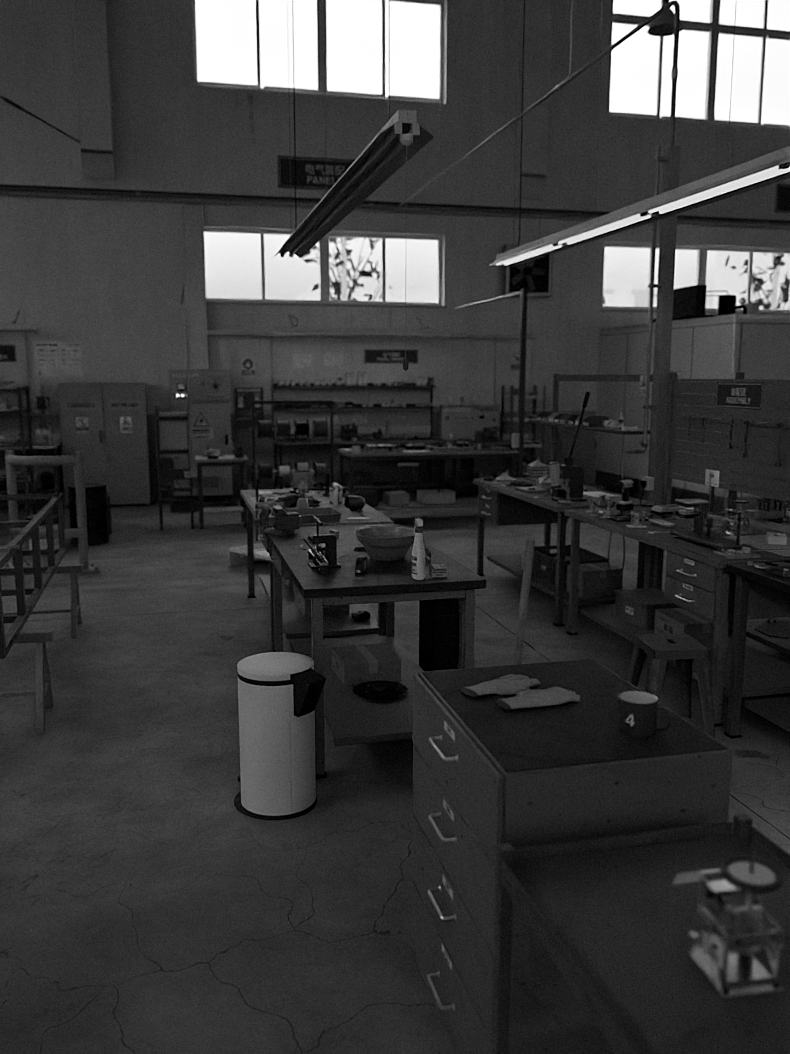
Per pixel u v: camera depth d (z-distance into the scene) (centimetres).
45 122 1164.3
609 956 150.1
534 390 1389.7
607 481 1393.1
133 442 1218.7
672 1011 137.0
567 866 177.8
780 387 502.2
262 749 356.1
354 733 403.5
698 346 1140.8
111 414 1206.5
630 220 546.0
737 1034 132.2
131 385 1206.6
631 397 1311.4
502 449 1113.1
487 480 779.2
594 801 196.9
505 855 176.3
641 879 173.2
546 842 195.7
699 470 582.6
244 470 1054.4
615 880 172.8
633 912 162.5
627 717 210.2
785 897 167.1
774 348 1084.8
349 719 420.1
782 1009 137.4
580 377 745.0
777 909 163.4
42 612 621.5
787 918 160.6
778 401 504.3
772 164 402.9
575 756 199.6
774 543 482.9
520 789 192.1
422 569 396.9
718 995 140.6
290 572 421.8
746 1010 137.2
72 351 1229.7
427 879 250.7
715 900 144.6
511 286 1358.2
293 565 428.2
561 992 202.7
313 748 368.1
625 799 198.6
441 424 1351.3
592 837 198.2
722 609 447.8
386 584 389.0
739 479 541.8
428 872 249.4
